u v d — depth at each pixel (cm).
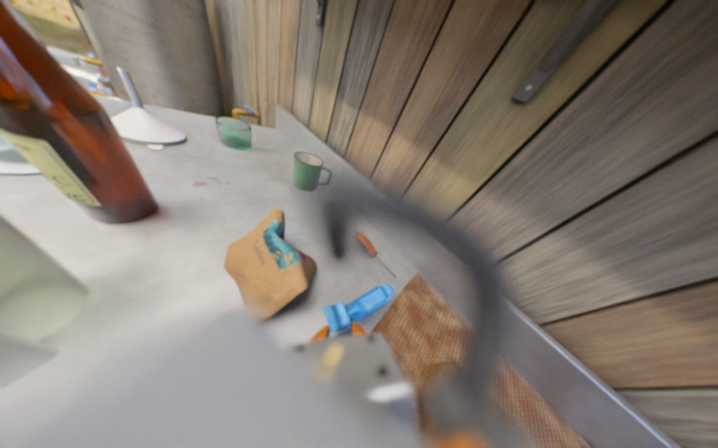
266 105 78.4
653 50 17.0
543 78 21.4
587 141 21.1
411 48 31.5
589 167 21.5
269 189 40.4
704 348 19.5
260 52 69.3
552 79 21.7
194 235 25.3
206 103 91.9
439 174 34.2
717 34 14.9
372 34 35.9
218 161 40.2
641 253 20.6
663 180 18.4
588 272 24.0
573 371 25.7
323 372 7.5
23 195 20.4
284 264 19.9
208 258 23.8
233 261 22.3
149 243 22.1
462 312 35.5
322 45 45.9
